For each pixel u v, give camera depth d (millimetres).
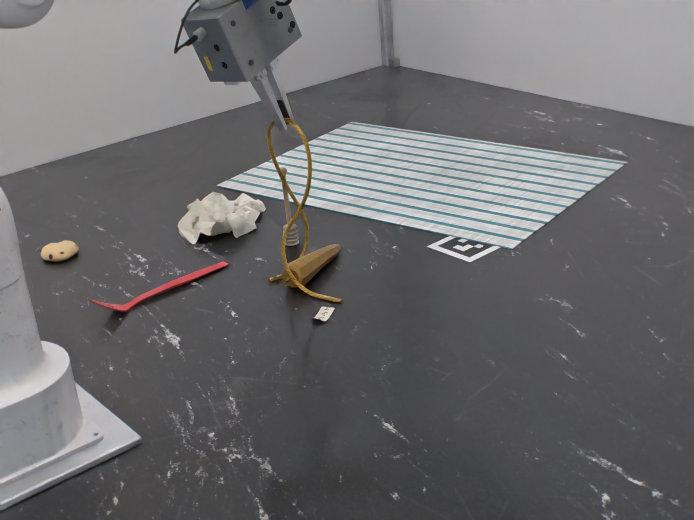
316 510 875
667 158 1574
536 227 1374
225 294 1272
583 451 919
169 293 1288
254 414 1019
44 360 969
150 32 1870
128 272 1357
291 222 1221
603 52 1791
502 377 1043
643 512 837
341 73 2178
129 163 1773
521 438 945
